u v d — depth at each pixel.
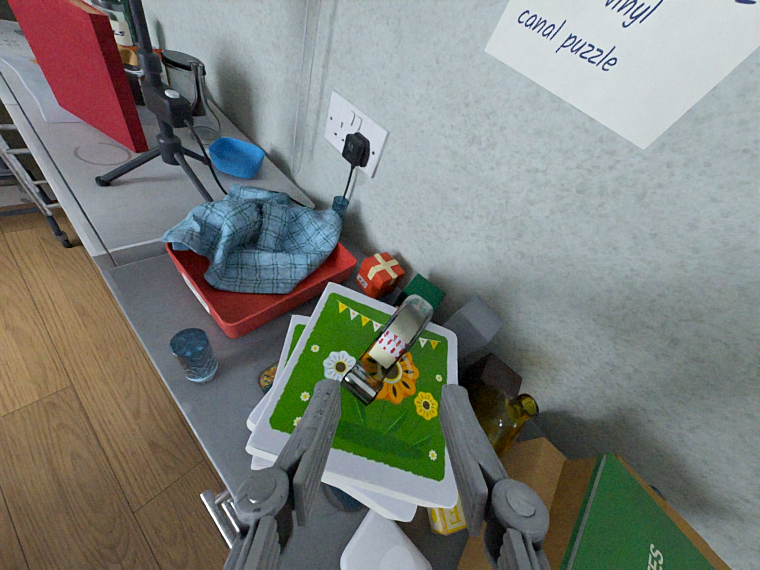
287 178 0.633
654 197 0.259
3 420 0.735
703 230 0.246
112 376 0.887
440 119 0.363
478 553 0.278
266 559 0.071
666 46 0.217
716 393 0.288
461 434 0.109
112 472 0.752
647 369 0.322
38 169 1.108
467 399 0.131
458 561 0.291
